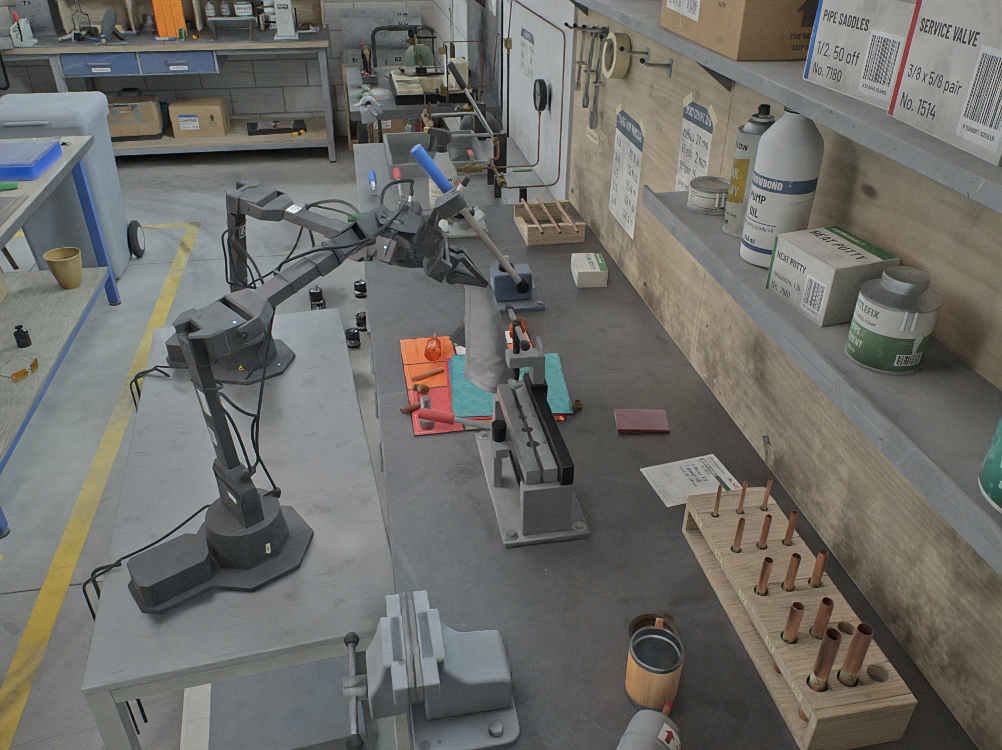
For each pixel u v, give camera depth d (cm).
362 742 91.9
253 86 619.7
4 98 382.4
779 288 106.6
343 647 125.9
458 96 372.4
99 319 379.2
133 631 124.5
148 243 457.9
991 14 64.3
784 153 106.4
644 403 160.8
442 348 178.5
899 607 109.5
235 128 601.5
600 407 159.4
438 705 96.9
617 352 178.0
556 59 257.7
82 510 265.2
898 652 109.3
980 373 91.0
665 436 151.3
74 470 283.0
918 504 103.7
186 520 137.8
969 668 97.1
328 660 176.9
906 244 101.4
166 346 190.9
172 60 534.1
